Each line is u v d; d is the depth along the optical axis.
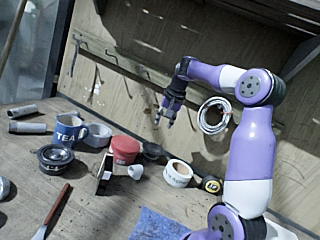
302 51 0.536
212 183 0.698
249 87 0.291
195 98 0.721
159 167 0.741
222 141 0.750
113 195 0.527
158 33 0.729
